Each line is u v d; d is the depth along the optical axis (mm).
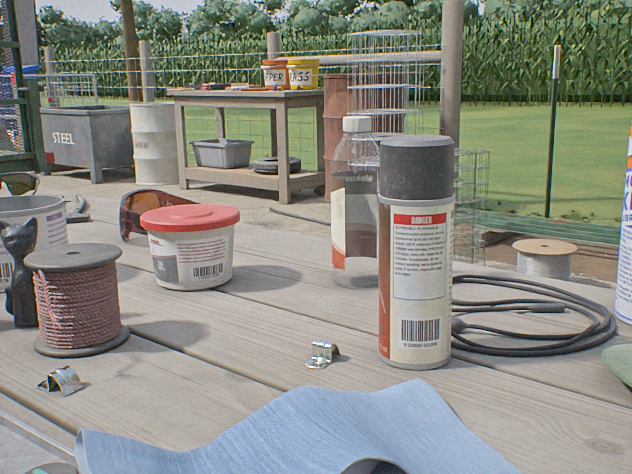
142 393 581
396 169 578
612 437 499
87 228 1208
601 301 785
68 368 594
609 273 3457
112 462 414
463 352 649
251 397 569
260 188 5569
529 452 481
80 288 651
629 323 711
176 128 6119
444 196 583
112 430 522
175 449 494
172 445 499
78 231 1187
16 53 4375
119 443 439
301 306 785
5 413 505
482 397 560
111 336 680
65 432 521
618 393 565
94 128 6506
